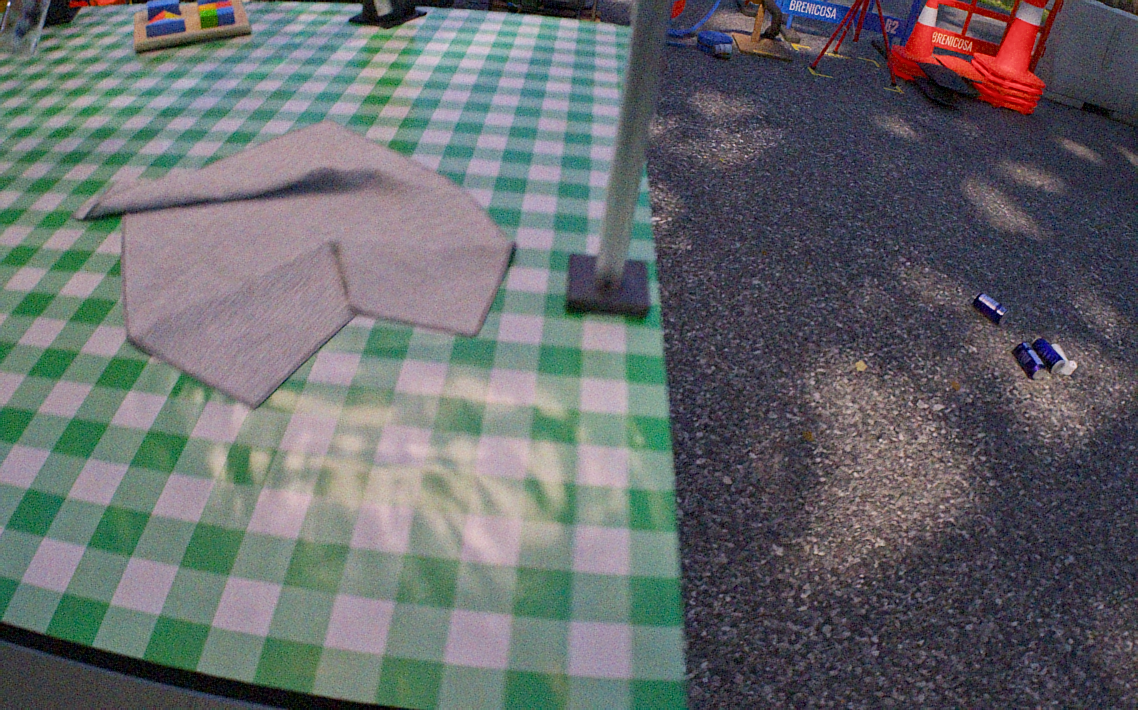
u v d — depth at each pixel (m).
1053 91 4.339
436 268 0.535
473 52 0.927
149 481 0.366
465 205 0.616
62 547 0.324
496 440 0.423
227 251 0.533
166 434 0.393
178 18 0.889
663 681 0.319
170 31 0.890
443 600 0.340
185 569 0.329
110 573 0.319
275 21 0.989
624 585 0.358
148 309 0.472
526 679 0.314
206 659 0.296
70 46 0.889
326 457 0.398
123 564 0.324
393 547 0.359
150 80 0.793
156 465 0.375
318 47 0.905
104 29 0.950
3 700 0.764
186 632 0.304
